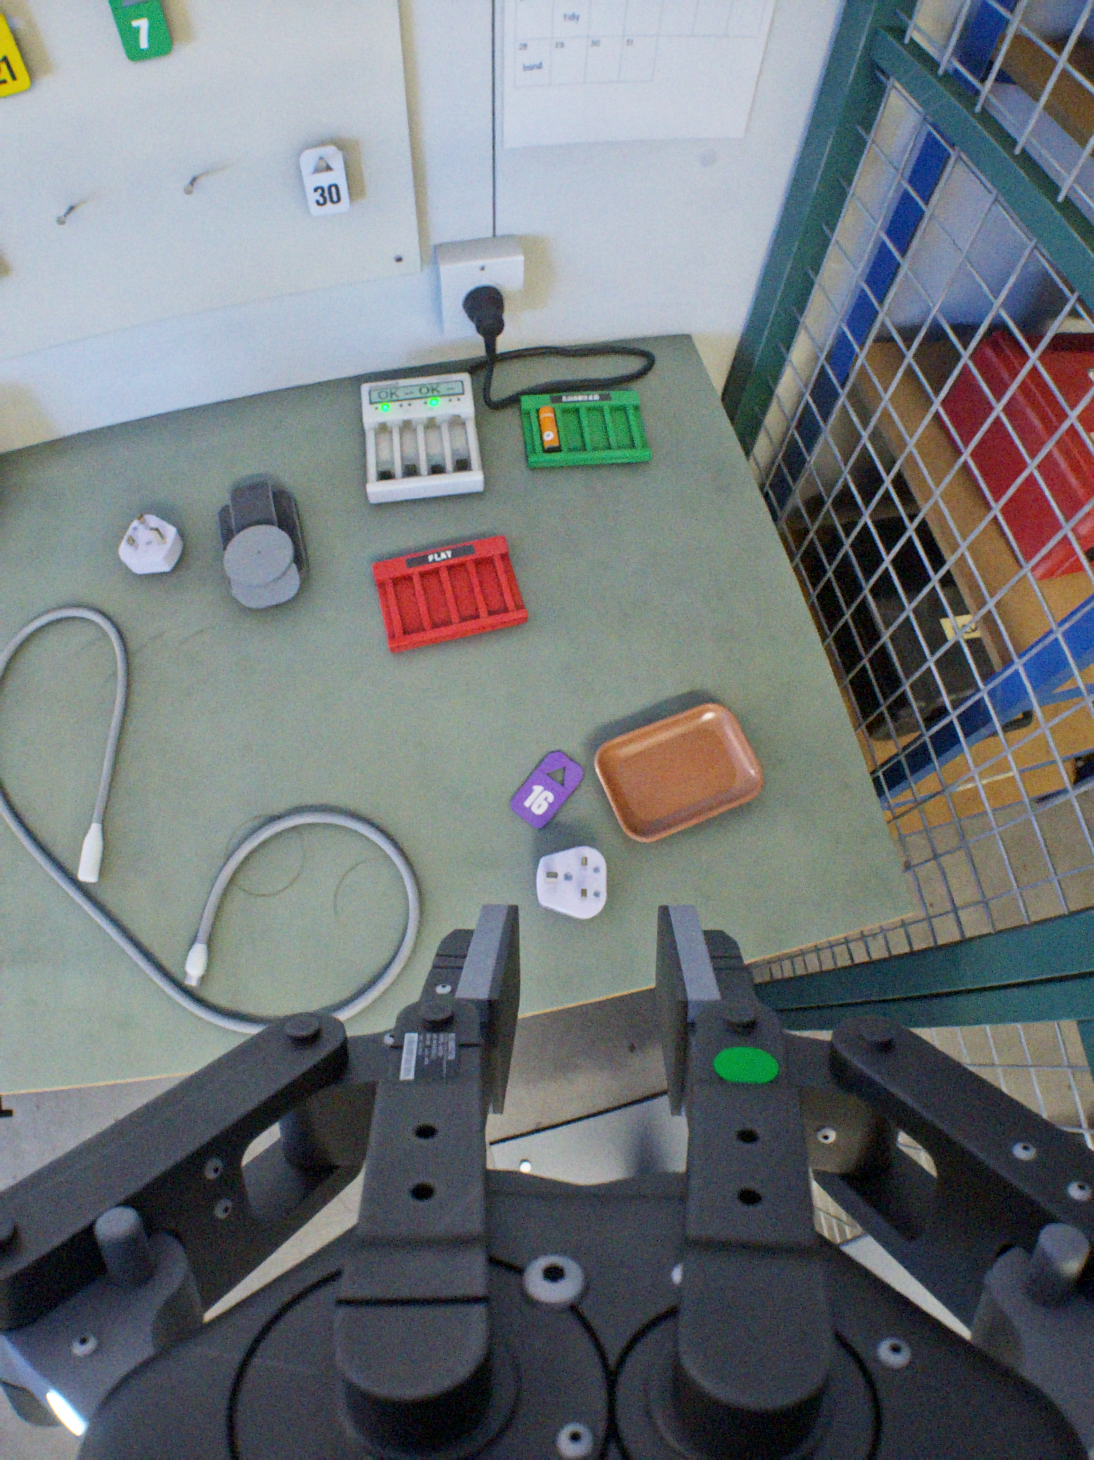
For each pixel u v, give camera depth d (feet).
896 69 1.521
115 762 1.977
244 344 2.296
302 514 2.291
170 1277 0.228
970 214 2.293
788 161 2.047
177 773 1.971
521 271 2.146
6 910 1.810
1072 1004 1.584
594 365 2.557
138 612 2.152
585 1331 0.194
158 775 1.967
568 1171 4.118
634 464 2.392
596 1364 0.183
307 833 1.923
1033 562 1.588
